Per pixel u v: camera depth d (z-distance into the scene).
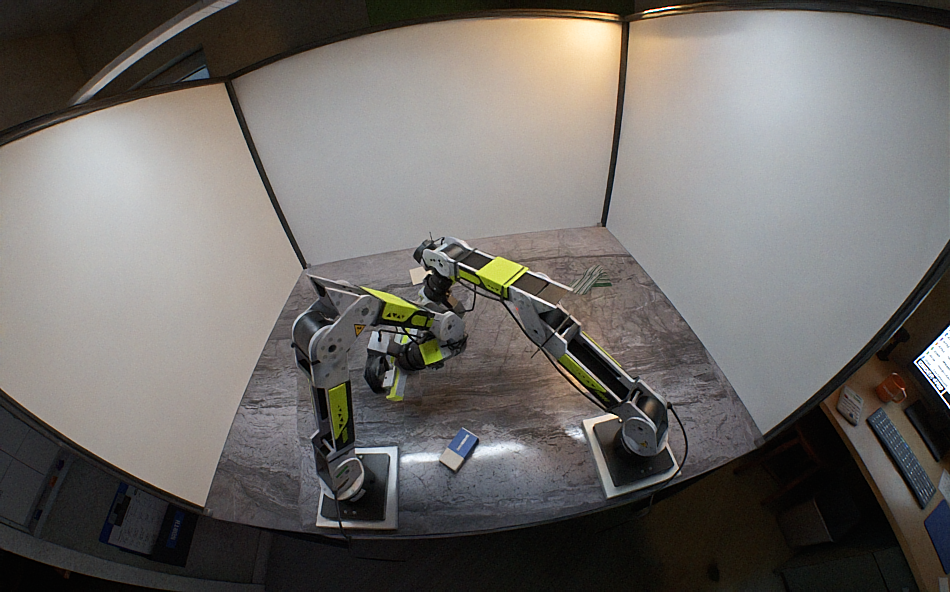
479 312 0.924
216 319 0.698
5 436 0.215
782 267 0.432
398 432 0.653
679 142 0.670
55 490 0.282
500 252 1.163
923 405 0.389
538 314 0.509
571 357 0.488
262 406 0.728
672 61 0.582
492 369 0.761
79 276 0.308
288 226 1.115
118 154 0.374
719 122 0.510
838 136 0.248
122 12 0.651
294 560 1.029
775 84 0.332
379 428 0.664
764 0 0.256
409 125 0.921
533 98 0.885
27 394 0.188
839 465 0.579
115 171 0.374
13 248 0.178
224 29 0.934
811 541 0.606
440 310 0.545
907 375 0.503
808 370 0.379
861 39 0.141
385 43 0.727
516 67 0.811
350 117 0.875
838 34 0.172
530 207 1.178
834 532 0.562
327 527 0.486
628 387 0.494
